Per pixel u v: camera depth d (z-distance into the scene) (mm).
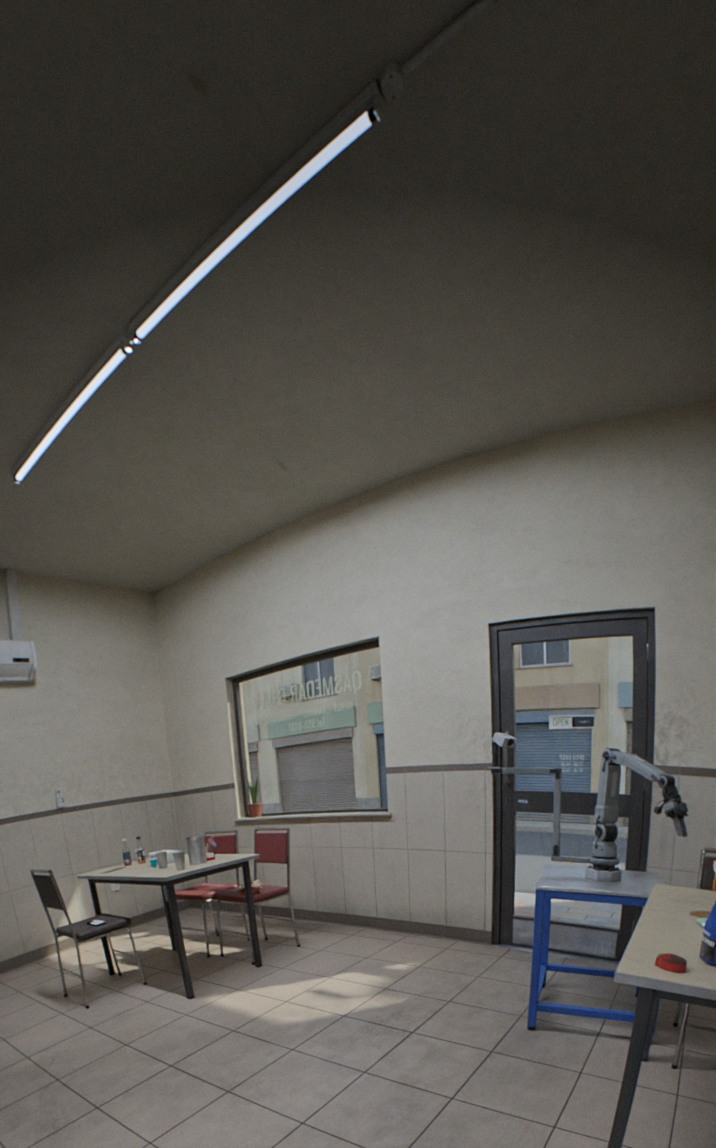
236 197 763
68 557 2913
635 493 1924
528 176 717
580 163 667
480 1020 2493
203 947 3907
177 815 4882
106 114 514
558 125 584
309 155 659
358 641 3186
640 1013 1054
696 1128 1600
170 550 3169
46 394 1386
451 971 3122
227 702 4001
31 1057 2354
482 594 2611
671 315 1121
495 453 2164
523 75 488
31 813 3650
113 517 2532
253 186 738
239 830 4475
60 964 3042
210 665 3938
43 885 2700
